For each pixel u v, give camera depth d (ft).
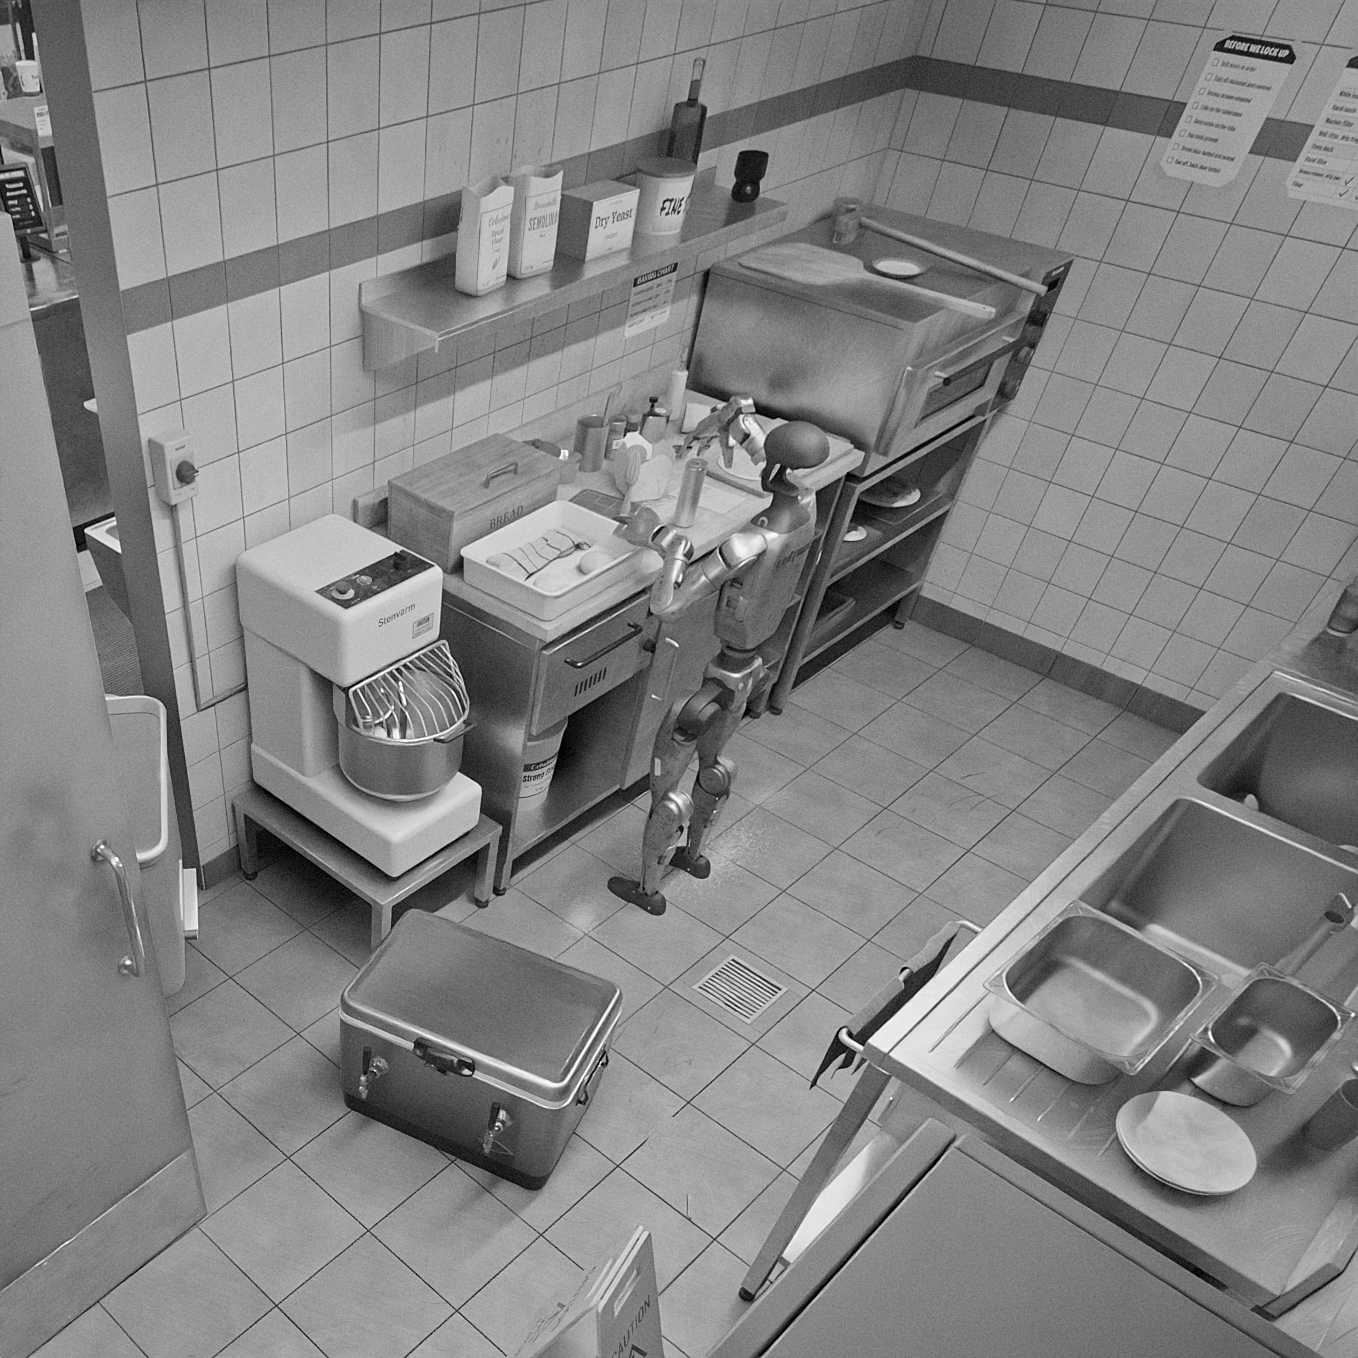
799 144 11.078
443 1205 9.122
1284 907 7.611
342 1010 8.742
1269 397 10.958
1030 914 6.971
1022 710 13.362
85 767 5.479
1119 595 12.781
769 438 8.121
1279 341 10.693
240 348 8.169
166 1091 7.604
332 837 10.430
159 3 6.522
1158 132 10.525
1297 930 7.627
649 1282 7.027
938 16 11.210
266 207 7.685
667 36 9.192
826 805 12.271
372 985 8.725
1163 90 10.349
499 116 8.535
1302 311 10.476
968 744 12.949
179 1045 10.169
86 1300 8.422
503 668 9.556
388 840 9.654
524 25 8.234
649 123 9.596
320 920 11.180
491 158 8.705
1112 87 10.583
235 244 7.684
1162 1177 5.666
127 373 7.722
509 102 8.524
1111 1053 5.847
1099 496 12.407
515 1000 8.625
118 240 7.135
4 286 3.967
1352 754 8.364
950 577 14.000
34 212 13.954
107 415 8.160
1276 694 8.429
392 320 8.490
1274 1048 6.286
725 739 10.364
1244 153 10.188
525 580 9.393
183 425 8.221
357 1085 9.334
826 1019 10.357
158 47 6.651
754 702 13.128
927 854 11.770
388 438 9.634
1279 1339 1.987
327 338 8.631
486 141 8.584
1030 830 12.007
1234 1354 1.970
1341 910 7.380
